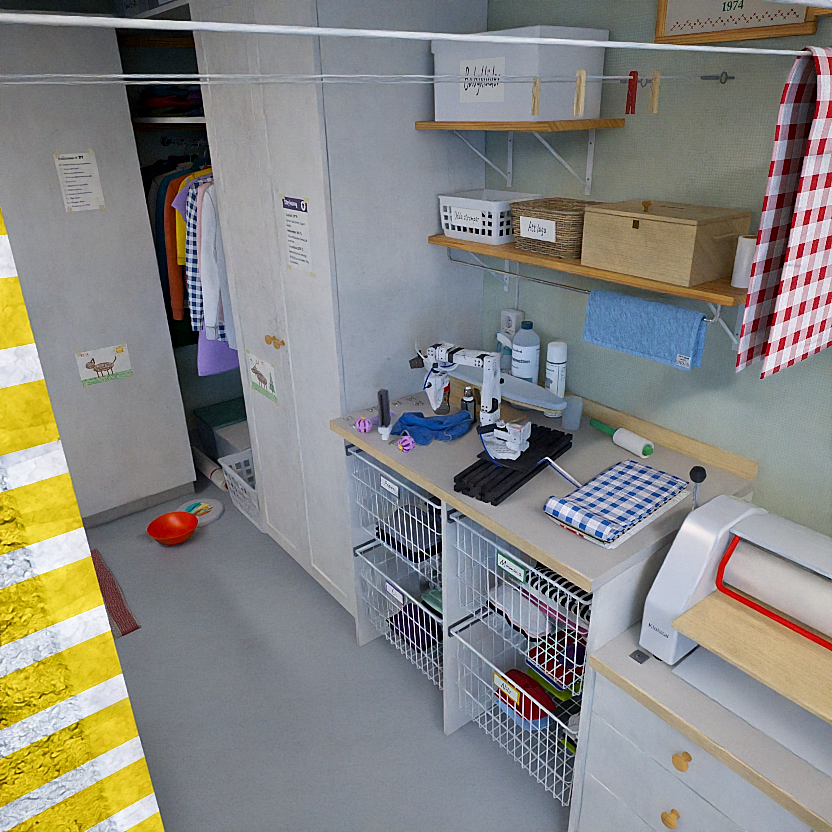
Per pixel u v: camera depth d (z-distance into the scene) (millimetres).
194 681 2329
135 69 3185
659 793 1429
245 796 1934
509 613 1791
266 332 2397
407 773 1989
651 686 1364
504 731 2115
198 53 2204
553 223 1704
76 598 160
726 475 1719
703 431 1779
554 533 1506
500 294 2241
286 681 2320
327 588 2576
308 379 2234
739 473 1708
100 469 3074
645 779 1452
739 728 1268
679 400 1811
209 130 2297
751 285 786
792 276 767
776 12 1369
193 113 2782
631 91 1293
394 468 1843
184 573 2874
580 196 1884
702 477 1370
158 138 3340
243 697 2261
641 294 1815
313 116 1769
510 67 1624
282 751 2067
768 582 1298
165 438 3217
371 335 2074
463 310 2272
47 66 2483
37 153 2549
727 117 1514
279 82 1083
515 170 2045
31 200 2585
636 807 1501
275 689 2289
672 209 1536
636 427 1924
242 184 2228
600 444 1890
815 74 720
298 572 2863
